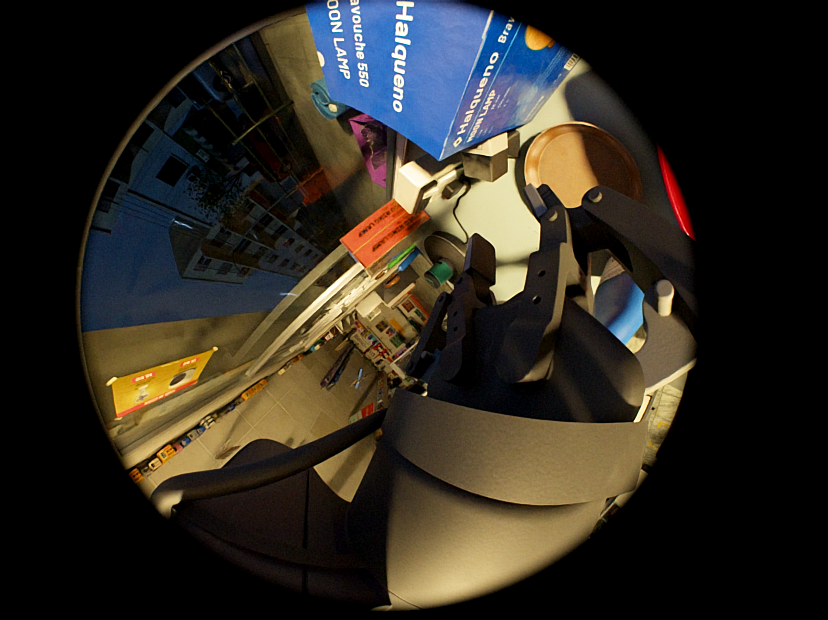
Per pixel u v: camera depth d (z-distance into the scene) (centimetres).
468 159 18.4
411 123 9.6
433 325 10.4
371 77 6.9
